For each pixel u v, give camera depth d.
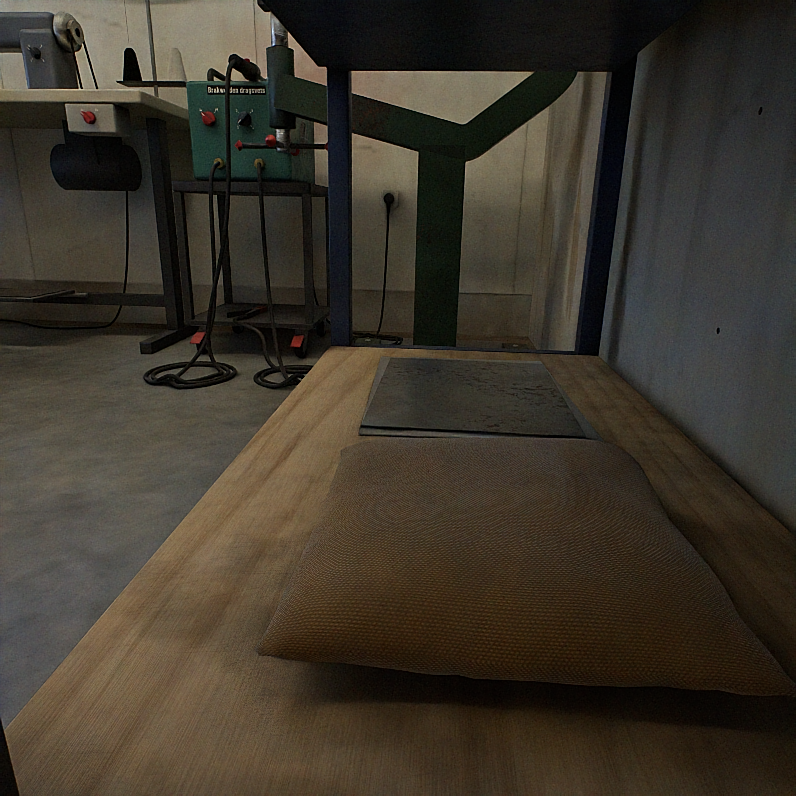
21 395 1.433
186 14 1.998
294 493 0.561
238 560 0.452
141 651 0.358
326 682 0.337
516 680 0.341
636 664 0.304
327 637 0.312
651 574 0.331
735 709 0.324
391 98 2.026
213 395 1.462
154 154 1.859
